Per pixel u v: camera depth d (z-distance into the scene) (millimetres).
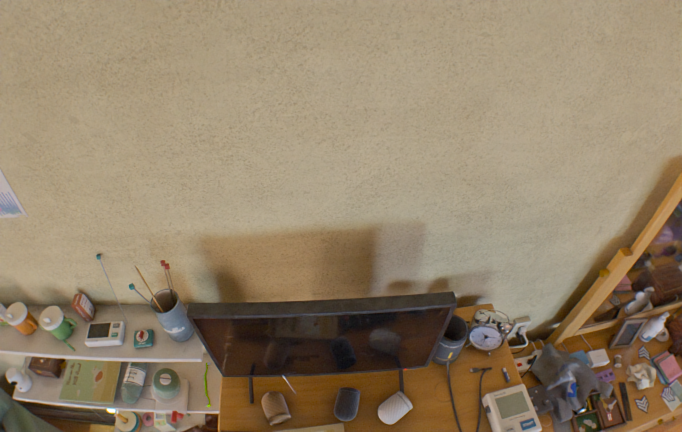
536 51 633
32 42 507
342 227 902
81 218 792
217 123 676
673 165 881
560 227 1003
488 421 891
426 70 647
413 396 952
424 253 1005
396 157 776
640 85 693
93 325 951
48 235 816
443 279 1103
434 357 1009
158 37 550
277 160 750
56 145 652
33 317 947
